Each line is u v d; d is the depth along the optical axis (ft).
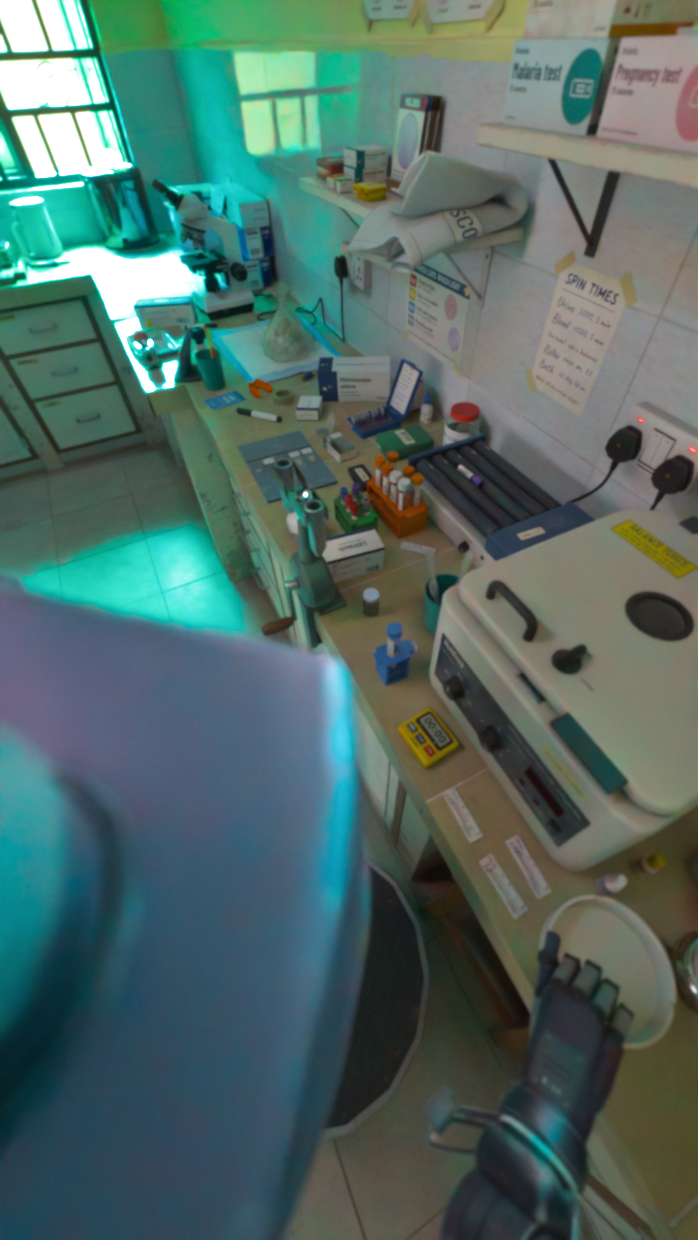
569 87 1.762
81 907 0.273
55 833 0.253
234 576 6.827
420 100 2.893
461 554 3.055
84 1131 0.247
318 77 3.958
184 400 4.761
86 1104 0.254
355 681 2.474
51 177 7.578
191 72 6.553
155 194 8.092
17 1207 0.232
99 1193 0.234
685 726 1.488
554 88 1.809
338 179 3.368
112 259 7.385
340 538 2.878
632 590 1.852
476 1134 3.380
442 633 2.025
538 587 1.872
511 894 1.833
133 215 7.460
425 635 2.650
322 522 2.057
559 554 1.987
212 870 0.324
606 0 1.555
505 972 3.958
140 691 0.415
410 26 2.952
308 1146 0.372
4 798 0.224
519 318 2.985
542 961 1.450
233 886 0.317
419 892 4.340
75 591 6.825
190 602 6.644
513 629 1.743
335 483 3.563
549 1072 1.212
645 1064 1.536
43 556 7.307
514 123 2.002
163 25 6.898
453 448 3.286
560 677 1.610
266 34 4.494
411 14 2.894
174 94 7.392
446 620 1.948
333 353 4.993
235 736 0.386
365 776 4.481
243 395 4.484
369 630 2.681
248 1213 0.229
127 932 0.299
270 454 3.811
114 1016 0.276
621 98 1.629
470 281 3.248
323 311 5.477
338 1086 2.980
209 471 5.479
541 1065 1.229
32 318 7.134
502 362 3.257
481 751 2.124
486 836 1.982
